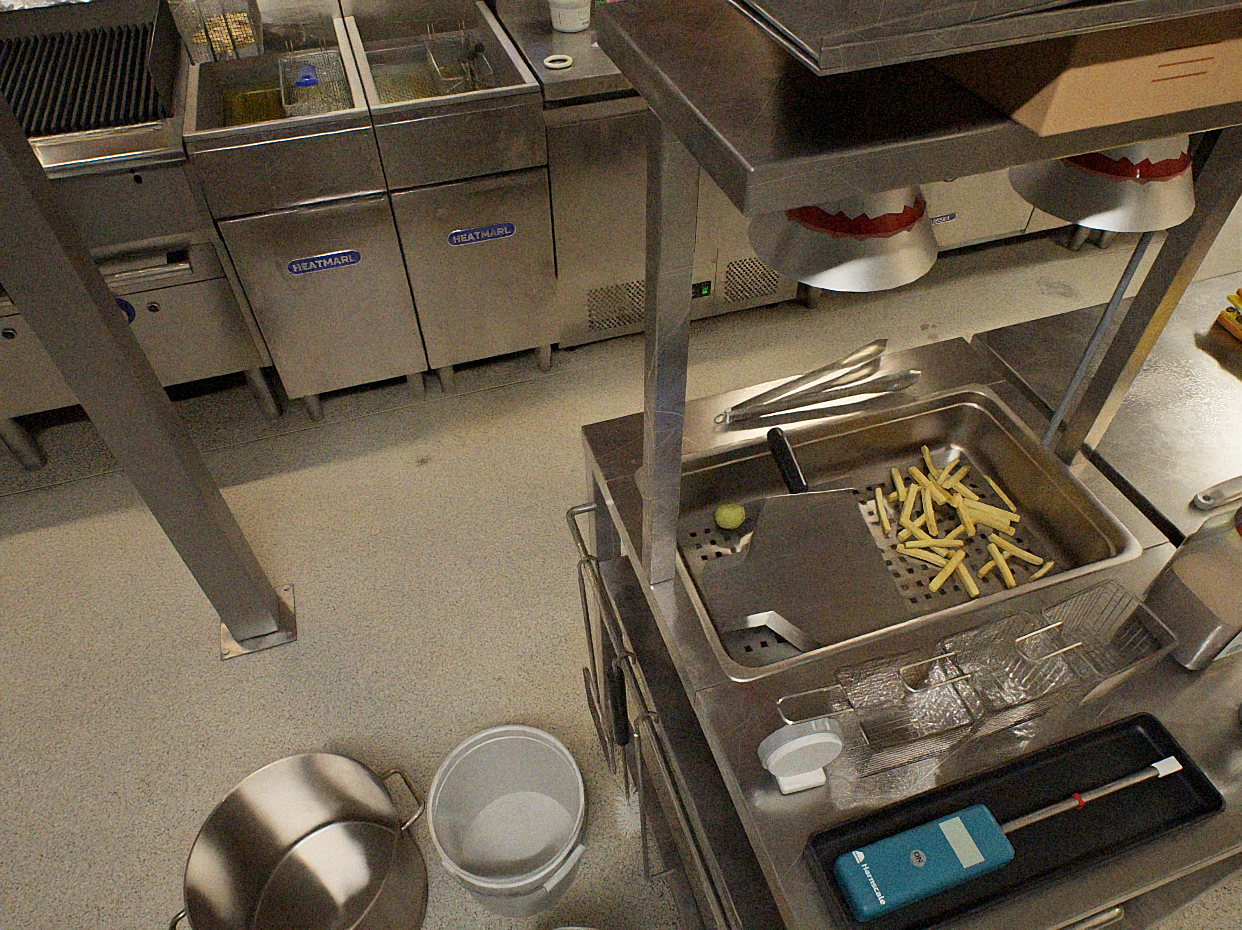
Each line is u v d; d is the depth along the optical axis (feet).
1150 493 3.334
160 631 6.376
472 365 8.566
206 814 5.403
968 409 3.814
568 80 6.388
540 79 6.414
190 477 5.074
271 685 6.045
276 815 4.938
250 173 6.002
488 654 6.203
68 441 7.849
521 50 6.828
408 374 7.949
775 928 3.006
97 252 6.063
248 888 4.915
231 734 5.785
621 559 4.174
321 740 5.747
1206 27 1.435
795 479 3.373
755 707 2.709
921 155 1.529
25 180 3.696
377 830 5.300
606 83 6.499
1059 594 3.002
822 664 2.815
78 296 4.095
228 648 6.234
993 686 2.751
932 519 3.540
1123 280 2.910
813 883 2.335
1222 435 3.559
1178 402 3.705
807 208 2.066
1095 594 3.000
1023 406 3.701
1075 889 2.316
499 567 6.763
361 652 6.227
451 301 7.287
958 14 1.202
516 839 5.252
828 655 2.833
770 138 1.512
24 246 3.856
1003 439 3.695
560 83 6.384
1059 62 1.415
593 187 7.216
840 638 3.180
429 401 8.185
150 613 6.491
